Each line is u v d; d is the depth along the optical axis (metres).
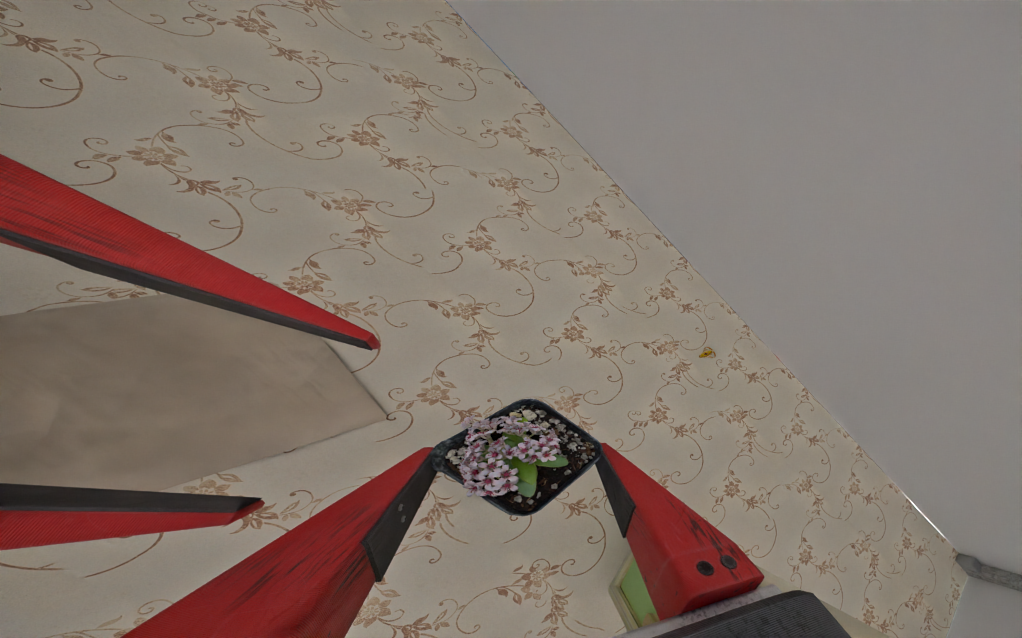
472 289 0.230
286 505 0.164
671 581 0.070
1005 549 0.337
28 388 0.137
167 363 0.155
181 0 0.200
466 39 0.281
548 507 0.215
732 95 0.197
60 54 0.171
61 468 0.137
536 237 0.261
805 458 0.326
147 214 0.170
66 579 0.133
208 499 0.077
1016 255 0.168
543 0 0.228
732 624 0.055
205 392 0.159
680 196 0.275
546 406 0.137
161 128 0.181
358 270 0.203
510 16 0.253
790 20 0.159
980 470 0.284
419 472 0.097
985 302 0.192
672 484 0.257
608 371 0.259
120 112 0.175
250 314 0.083
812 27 0.156
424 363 0.206
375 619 0.168
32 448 0.135
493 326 0.230
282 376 0.170
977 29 0.128
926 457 0.314
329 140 0.215
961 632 0.344
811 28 0.156
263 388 0.166
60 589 0.131
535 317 0.244
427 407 0.201
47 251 0.062
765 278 0.280
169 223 0.172
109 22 0.183
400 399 0.196
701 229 0.286
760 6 0.162
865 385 0.296
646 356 0.277
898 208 0.186
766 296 0.294
